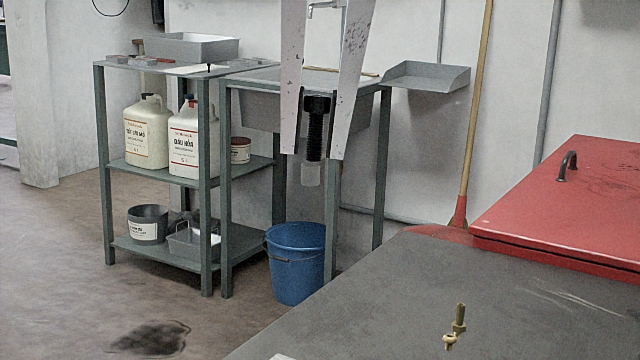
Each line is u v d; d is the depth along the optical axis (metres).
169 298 2.661
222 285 2.663
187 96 2.988
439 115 2.553
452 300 0.855
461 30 2.435
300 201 2.970
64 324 2.447
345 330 0.776
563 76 2.298
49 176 3.858
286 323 0.786
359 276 0.912
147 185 3.972
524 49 2.341
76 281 2.773
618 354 0.747
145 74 4.395
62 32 3.881
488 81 2.430
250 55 2.921
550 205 1.146
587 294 0.883
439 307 0.836
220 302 2.644
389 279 0.906
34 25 3.605
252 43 2.901
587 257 0.965
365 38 0.313
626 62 2.190
